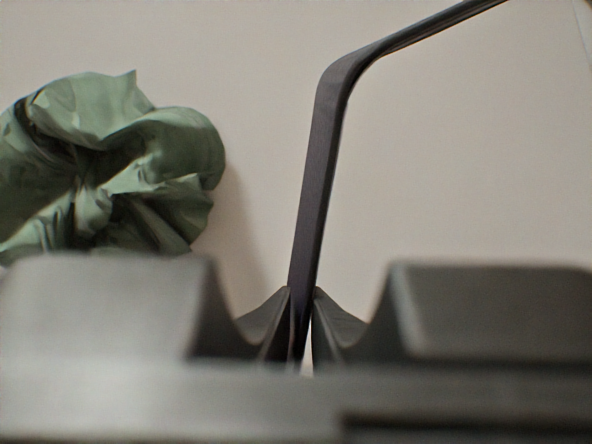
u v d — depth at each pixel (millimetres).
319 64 269
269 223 270
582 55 257
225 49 273
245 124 272
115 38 279
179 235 253
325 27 269
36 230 240
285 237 269
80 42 281
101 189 237
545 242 257
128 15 279
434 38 263
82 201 247
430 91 263
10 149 241
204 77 274
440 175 262
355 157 266
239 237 271
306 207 161
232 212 272
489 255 259
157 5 277
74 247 255
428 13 264
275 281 269
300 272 149
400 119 264
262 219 270
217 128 273
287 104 270
